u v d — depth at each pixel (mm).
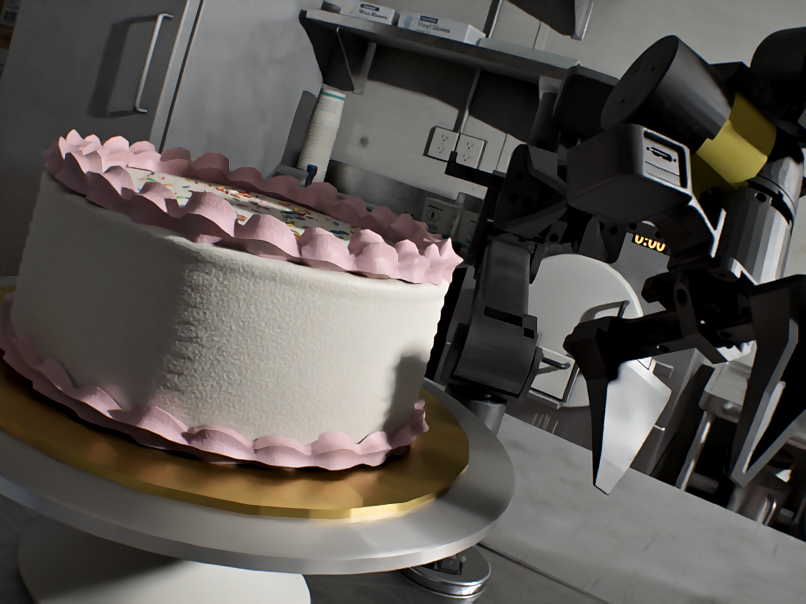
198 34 2130
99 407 284
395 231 411
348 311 299
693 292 377
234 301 283
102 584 353
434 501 326
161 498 262
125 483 262
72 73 2244
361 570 269
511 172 564
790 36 411
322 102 2564
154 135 2132
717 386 1830
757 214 386
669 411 1654
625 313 1648
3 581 356
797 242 2148
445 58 2491
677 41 392
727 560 698
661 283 398
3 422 269
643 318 410
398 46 2543
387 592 463
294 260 290
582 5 2309
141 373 288
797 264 2152
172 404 290
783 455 2001
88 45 2212
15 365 302
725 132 392
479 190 2538
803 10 2091
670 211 381
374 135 2679
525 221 542
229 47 2261
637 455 1687
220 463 292
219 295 282
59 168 309
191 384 288
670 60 384
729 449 2257
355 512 292
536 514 691
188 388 289
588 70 595
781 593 653
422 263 321
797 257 2151
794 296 314
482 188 2534
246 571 393
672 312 393
